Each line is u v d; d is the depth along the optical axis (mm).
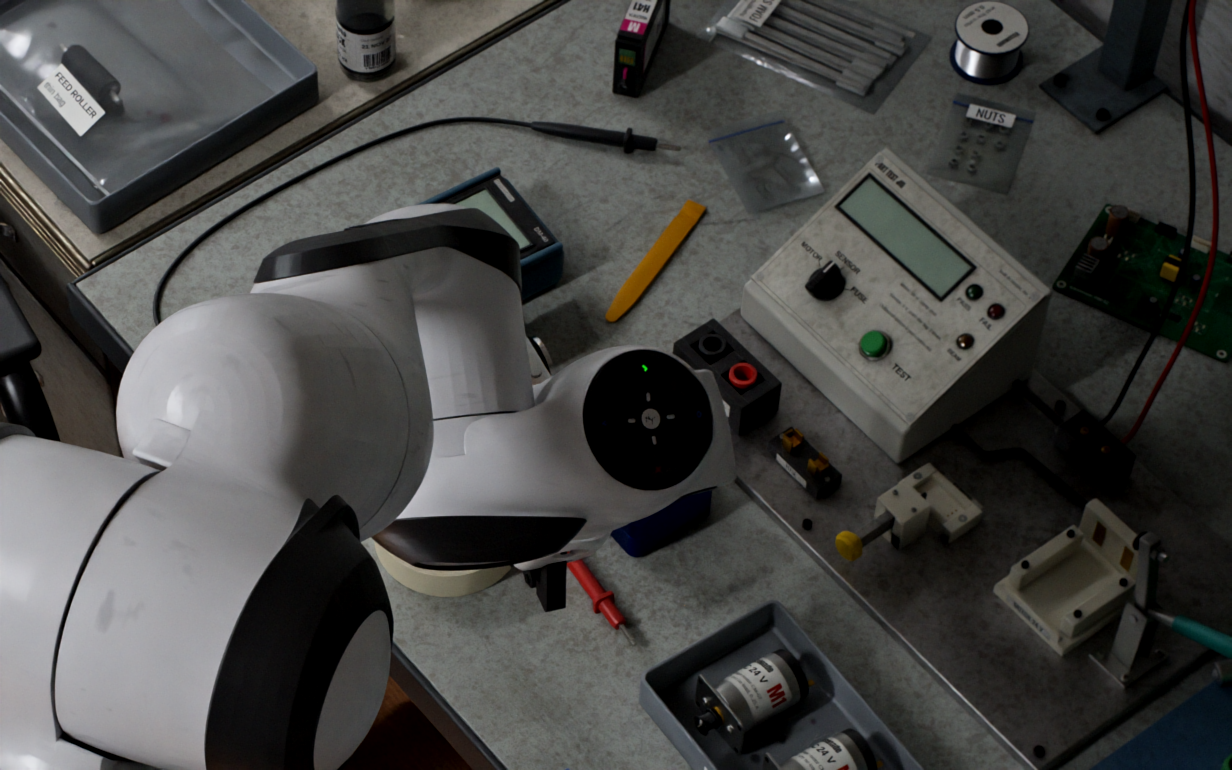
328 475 1214
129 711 1139
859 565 1982
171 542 1137
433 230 1462
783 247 2071
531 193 2190
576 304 2130
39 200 2278
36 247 2400
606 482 1477
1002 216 2156
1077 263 2104
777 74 2244
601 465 1474
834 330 2037
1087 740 1906
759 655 1954
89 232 2258
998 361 2009
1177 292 2105
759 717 1901
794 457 2021
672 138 2213
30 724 1173
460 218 1506
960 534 1988
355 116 2312
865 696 1937
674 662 1930
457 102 2244
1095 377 2071
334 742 1141
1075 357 2081
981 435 2036
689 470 1487
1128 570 1947
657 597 1988
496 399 1505
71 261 2256
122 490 1153
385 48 2302
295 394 1192
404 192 2197
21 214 2304
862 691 1939
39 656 1143
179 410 1195
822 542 1993
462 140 2223
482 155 2213
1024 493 2007
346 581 1137
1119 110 2201
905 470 2023
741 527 2016
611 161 2204
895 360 2013
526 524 1508
